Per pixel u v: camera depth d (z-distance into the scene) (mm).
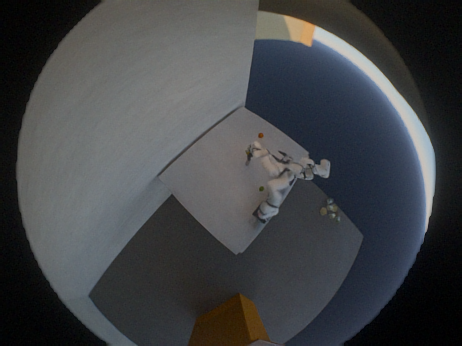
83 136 481
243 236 1246
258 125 1816
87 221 768
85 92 331
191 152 1623
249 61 1324
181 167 1541
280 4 977
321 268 1564
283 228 1947
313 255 1703
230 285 1564
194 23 505
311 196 2158
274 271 1647
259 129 1786
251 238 1239
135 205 1455
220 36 756
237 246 1204
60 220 396
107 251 1273
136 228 1782
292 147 1682
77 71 185
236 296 1423
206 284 1564
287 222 1985
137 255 1672
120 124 722
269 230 1942
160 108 951
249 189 1446
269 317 1203
